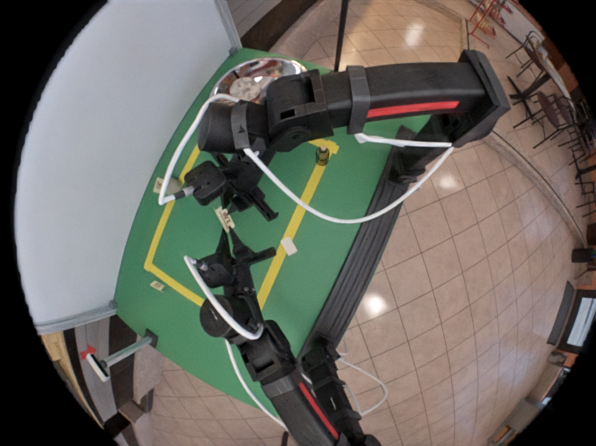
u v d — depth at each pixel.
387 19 1.645
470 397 1.253
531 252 1.393
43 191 0.213
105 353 0.621
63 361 0.263
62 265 0.323
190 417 1.246
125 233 0.607
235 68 0.594
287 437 1.178
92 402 0.335
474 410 1.224
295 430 0.203
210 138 0.212
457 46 1.625
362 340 1.345
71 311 0.355
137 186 0.596
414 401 1.276
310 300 0.608
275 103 0.205
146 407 1.108
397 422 1.252
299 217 0.632
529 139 1.365
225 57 0.687
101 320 0.610
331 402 0.314
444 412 1.246
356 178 0.644
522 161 1.337
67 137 0.252
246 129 0.220
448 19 1.694
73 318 0.355
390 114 0.215
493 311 1.348
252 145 0.251
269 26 0.955
